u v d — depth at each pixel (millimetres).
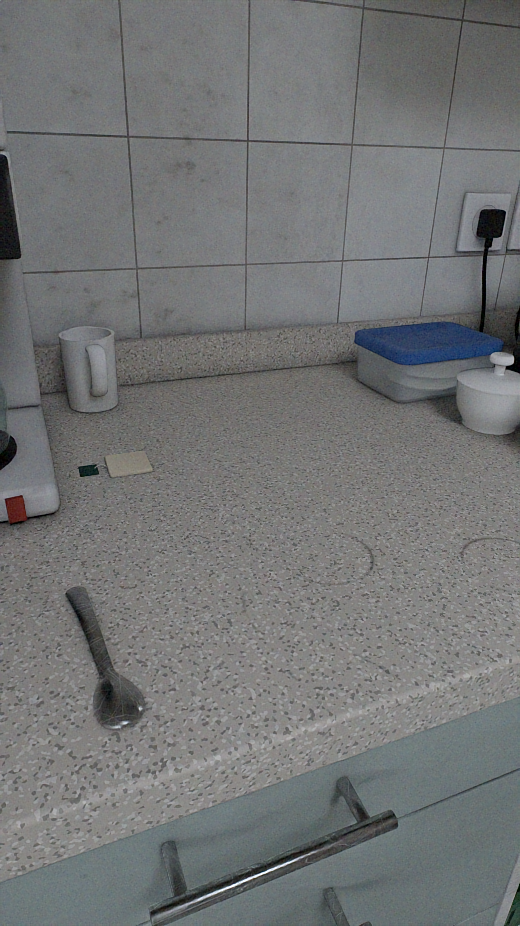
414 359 750
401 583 453
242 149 762
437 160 867
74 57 658
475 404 689
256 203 798
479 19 804
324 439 680
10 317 608
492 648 395
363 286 909
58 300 757
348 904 530
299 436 686
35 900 372
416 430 709
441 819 527
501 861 616
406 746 456
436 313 980
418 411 763
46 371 773
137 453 628
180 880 375
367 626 410
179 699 352
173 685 361
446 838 547
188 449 648
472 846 575
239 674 370
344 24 745
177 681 363
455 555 487
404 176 859
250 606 425
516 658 388
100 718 335
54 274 743
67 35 647
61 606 421
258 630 404
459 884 601
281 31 722
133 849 387
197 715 342
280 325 886
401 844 519
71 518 521
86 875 380
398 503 558
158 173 738
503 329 1026
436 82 818
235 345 855
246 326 866
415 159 854
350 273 892
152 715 341
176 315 822
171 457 630
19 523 512
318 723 340
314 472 608
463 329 858
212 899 367
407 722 370
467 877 601
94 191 720
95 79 673
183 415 732
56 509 517
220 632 402
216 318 845
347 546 494
